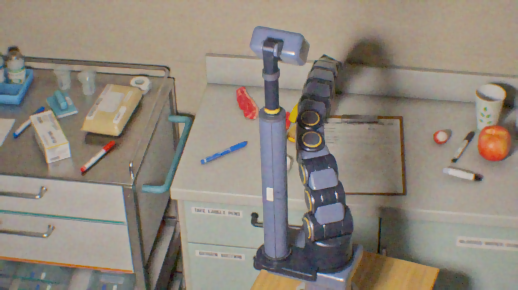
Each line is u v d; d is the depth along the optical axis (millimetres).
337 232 2438
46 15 3275
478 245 2913
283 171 2352
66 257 3150
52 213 3058
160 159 3258
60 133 3030
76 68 3371
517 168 2969
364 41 3154
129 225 3033
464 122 3126
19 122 3159
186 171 3005
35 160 3028
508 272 2952
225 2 3152
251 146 3076
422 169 2980
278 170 2342
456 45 3112
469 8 3036
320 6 3111
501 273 2958
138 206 3058
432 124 3124
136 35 3266
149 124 3131
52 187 3001
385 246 2966
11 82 3271
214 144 3087
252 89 3273
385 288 2690
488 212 2843
